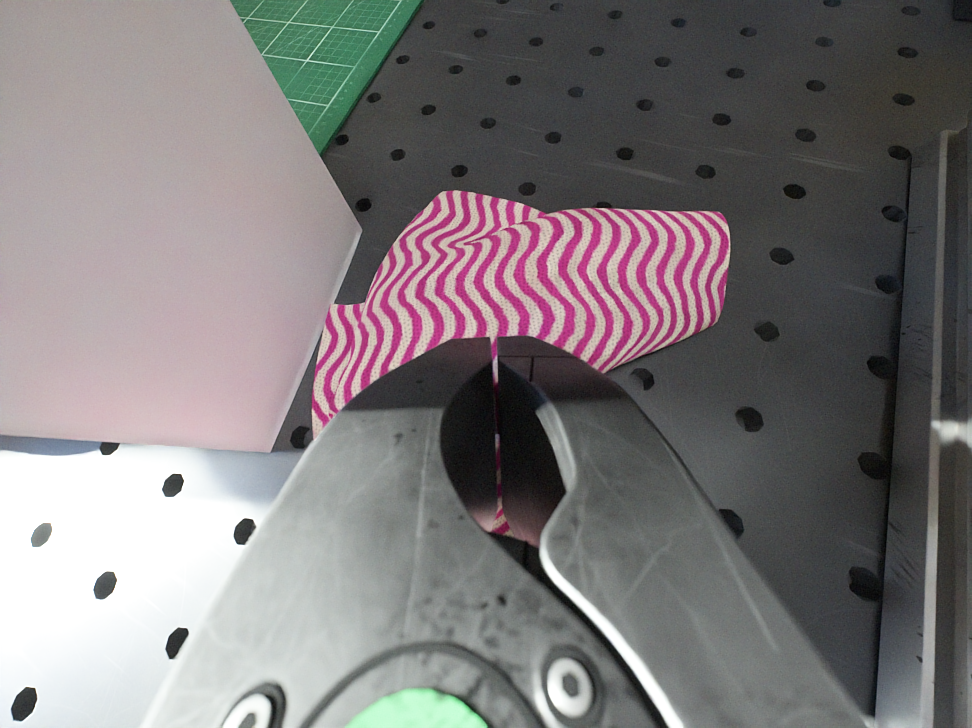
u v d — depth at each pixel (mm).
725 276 163
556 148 221
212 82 107
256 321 143
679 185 201
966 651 105
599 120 226
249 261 133
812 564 131
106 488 170
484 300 149
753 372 159
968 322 132
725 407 155
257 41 296
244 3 321
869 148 197
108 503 167
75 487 172
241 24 113
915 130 198
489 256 157
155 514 163
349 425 59
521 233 157
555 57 253
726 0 257
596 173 210
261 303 143
